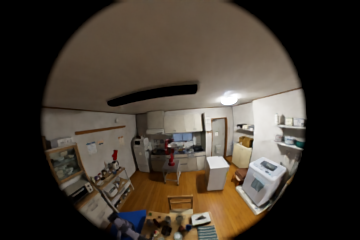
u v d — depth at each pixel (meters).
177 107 2.042
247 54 0.185
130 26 0.102
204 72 0.431
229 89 0.719
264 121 0.875
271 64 0.159
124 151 1.782
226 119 2.373
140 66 0.326
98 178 0.707
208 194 1.051
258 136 1.027
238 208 0.482
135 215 0.431
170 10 0.074
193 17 0.094
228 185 1.108
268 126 0.776
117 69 0.292
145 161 1.985
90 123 0.887
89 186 0.421
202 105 1.957
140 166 2.009
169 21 0.110
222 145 2.503
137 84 0.527
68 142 0.368
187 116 2.160
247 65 0.263
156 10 0.070
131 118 2.381
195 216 0.388
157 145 2.582
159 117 2.240
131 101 0.731
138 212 0.487
